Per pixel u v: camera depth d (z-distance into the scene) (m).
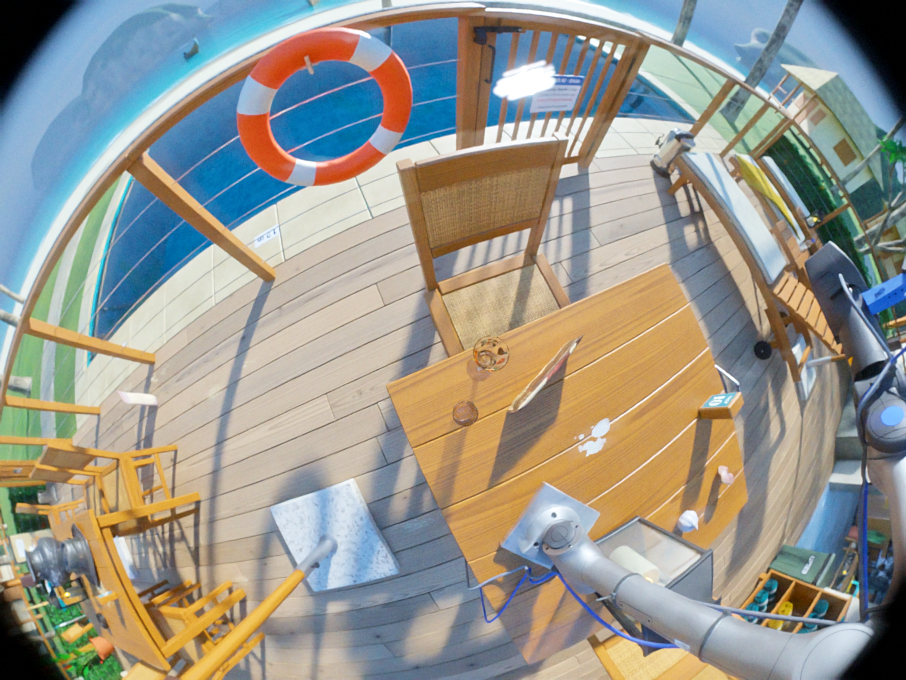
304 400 1.196
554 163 0.523
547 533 0.319
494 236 0.712
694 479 0.415
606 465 0.433
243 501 1.070
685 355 0.477
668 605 0.123
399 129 0.760
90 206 0.312
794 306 0.855
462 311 0.815
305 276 1.339
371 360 1.238
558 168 0.539
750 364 1.217
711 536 0.376
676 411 0.451
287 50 0.342
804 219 1.126
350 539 0.994
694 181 1.224
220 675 0.402
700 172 1.153
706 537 0.377
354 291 1.315
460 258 1.351
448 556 1.037
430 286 0.817
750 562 0.862
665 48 0.544
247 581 0.960
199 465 1.100
